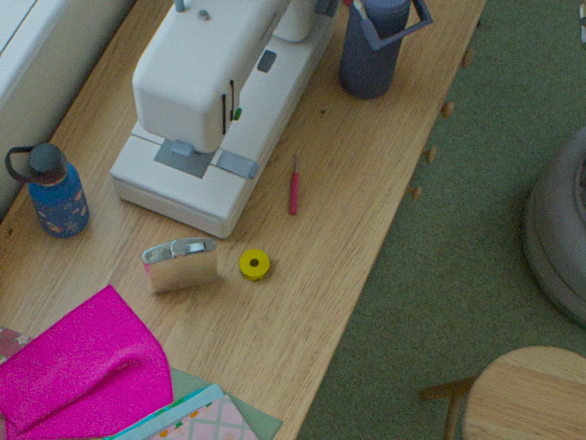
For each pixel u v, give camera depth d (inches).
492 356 81.97
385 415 80.68
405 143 54.22
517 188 86.11
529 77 89.29
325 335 51.25
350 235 52.73
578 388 62.87
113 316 51.46
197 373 50.74
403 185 53.52
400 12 47.17
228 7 43.59
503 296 83.38
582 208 74.46
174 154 46.36
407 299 83.30
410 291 83.49
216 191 49.87
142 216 53.06
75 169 49.13
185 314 51.58
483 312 83.00
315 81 55.30
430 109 54.83
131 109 54.84
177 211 51.18
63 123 54.64
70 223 51.19
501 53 89.99
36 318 51.57
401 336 82.44
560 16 91.30
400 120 54.62
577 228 74.84
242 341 51.18
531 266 82.28
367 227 52.85
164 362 50.75
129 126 54.55
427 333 82.51
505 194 85.95
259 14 43.65
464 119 87.97
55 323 51.37
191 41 43.09
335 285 51.97
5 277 52.19
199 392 50.26
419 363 81.82
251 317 51.52
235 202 49.80
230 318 51.51
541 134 87.62
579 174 75.26
